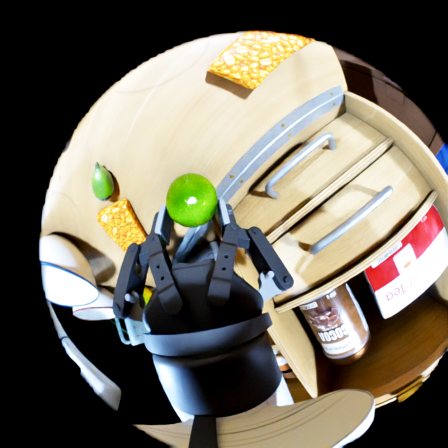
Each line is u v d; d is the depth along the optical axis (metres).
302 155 0.108
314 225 0.135
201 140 0.085
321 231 0.131
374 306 0.262
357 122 0.082
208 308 0.067
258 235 0.105
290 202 0.150
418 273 0.061
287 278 0.088
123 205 0.077
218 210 0.124
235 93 0.054
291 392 0.152
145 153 0.064
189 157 0.095
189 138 0.077
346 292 0.129
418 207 0.060
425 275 0.053
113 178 0.057
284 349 0.124
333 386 0.114
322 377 0.124
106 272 0.127
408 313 0.121
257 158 0.133
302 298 0.137
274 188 0.162
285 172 0.122
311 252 0.114
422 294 0.110
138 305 0.058
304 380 0.104
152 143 0.061
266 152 0.131
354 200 0.108
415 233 0.064
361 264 0.102
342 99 0.064
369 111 0.051
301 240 0.144
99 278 0.120
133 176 0.072
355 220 0.086
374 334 0.169
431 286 0.077
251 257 0.116
